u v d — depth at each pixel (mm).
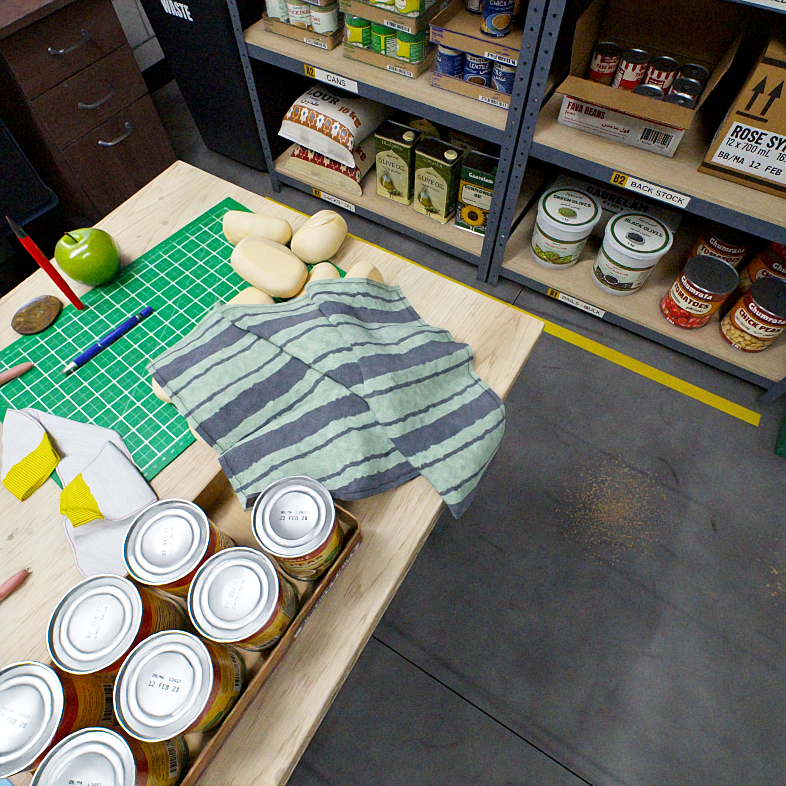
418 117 1905
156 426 626
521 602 1367
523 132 1403
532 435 1611
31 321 702
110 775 367
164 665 402
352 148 1852
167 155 2114
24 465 593
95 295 730
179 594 474
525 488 1525
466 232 1894
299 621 497
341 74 1580
